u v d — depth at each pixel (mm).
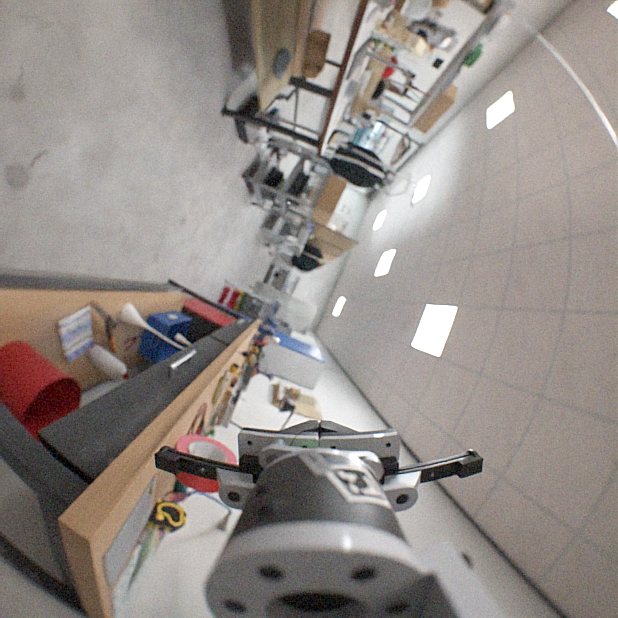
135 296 987
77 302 568
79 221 599
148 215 1076
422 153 5227
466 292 2087
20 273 370
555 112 1185
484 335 1624
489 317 1649
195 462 81
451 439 1382
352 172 2710
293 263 6418
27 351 308
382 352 3285
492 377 1345
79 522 61
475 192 2472
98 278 832
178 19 441
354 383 3652
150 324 1179
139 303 1046
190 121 987
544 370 950
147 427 241
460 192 2852
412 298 3156
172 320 1325
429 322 2520
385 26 556
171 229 1398
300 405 2045
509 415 1040
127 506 125
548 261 1194
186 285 2056
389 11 590
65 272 599
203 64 764
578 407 622
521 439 858
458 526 738
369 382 3199
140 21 325
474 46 626
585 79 742
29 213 352
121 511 111
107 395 265
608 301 654
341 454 72
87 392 731
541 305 1160
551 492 489
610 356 554
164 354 1349
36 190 350
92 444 163
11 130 182
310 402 2215
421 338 2532
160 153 915
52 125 302
